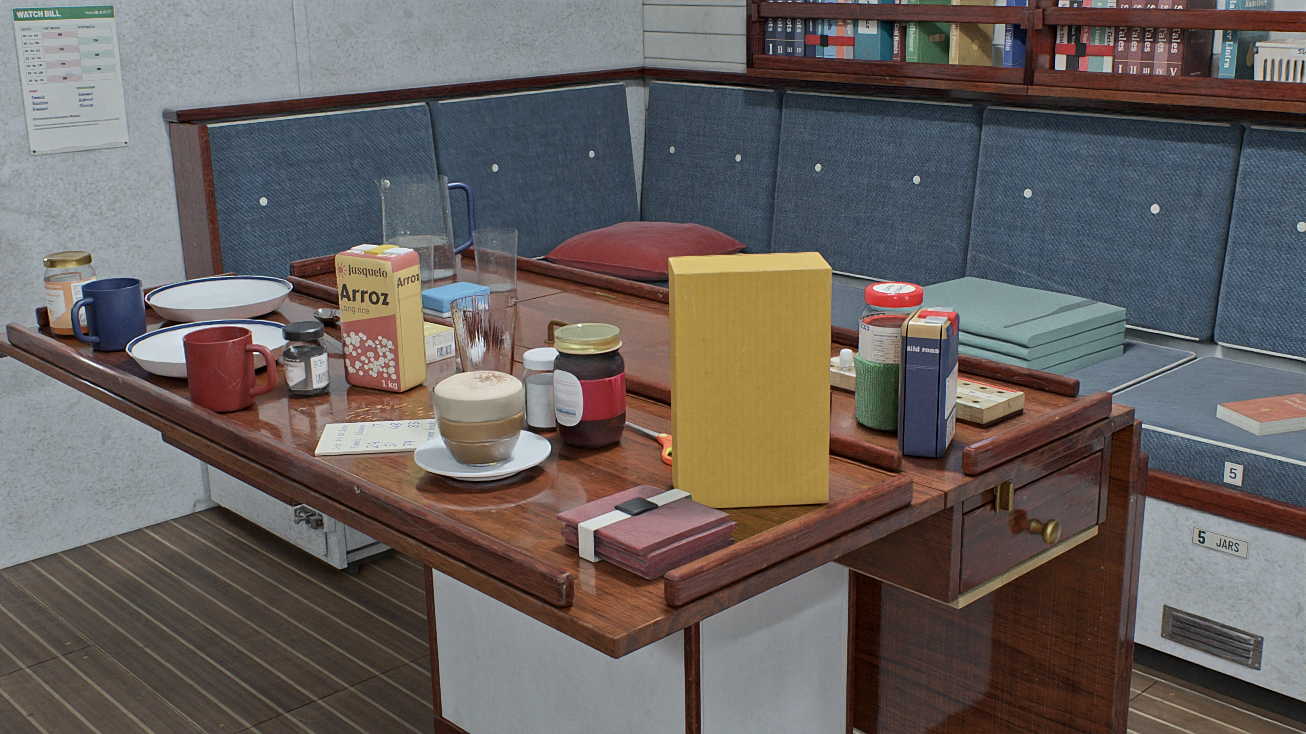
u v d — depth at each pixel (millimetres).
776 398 1390
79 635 2815
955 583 1520
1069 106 3098
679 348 1369
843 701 2103
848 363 1778
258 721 2486
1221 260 2913
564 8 3899
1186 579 2484
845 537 1348
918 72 3212
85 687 2614
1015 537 1588
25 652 2750
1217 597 2448
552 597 1212
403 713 2502
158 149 3191
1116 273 3063
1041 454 1568
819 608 2018
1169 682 2555
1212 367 2828
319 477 1472
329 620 2857
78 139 3062
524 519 1403
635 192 4073
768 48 3577
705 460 1403
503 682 2193
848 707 2108
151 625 2851
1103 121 3054
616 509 1335
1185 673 2556
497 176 3739
